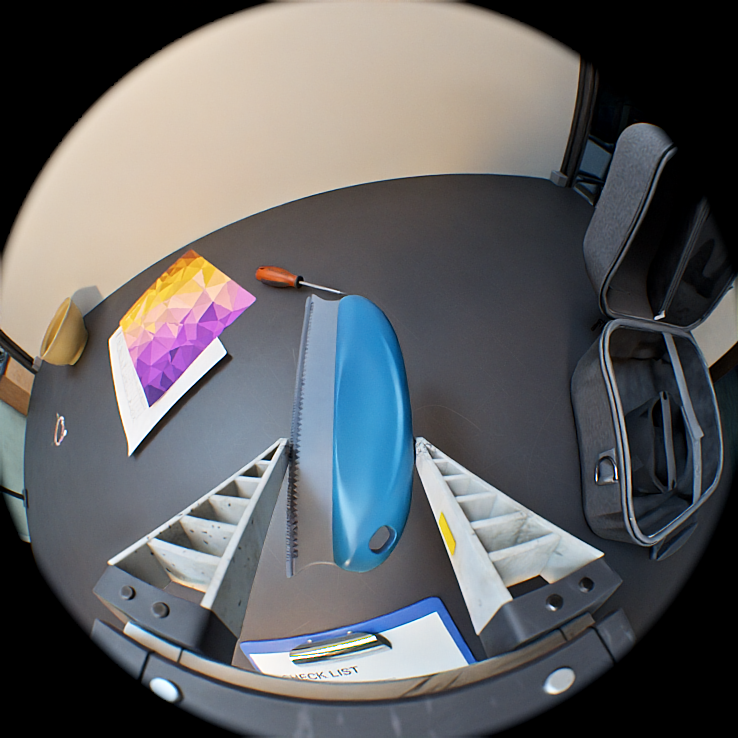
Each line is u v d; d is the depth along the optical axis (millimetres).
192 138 265
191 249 445
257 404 285
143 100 134
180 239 440
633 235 110
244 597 51
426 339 302
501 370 278
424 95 303
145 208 334
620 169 93
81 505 227
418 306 323
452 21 120
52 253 240
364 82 267
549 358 279
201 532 61
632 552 153
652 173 59
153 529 223
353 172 449
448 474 106
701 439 143
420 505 229
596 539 179
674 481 123
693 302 139
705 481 105
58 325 334
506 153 437
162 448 269
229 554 52
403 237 383
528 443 241
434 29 148
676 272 119
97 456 267
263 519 80
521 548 53
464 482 94
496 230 385
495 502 80
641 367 239
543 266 344
